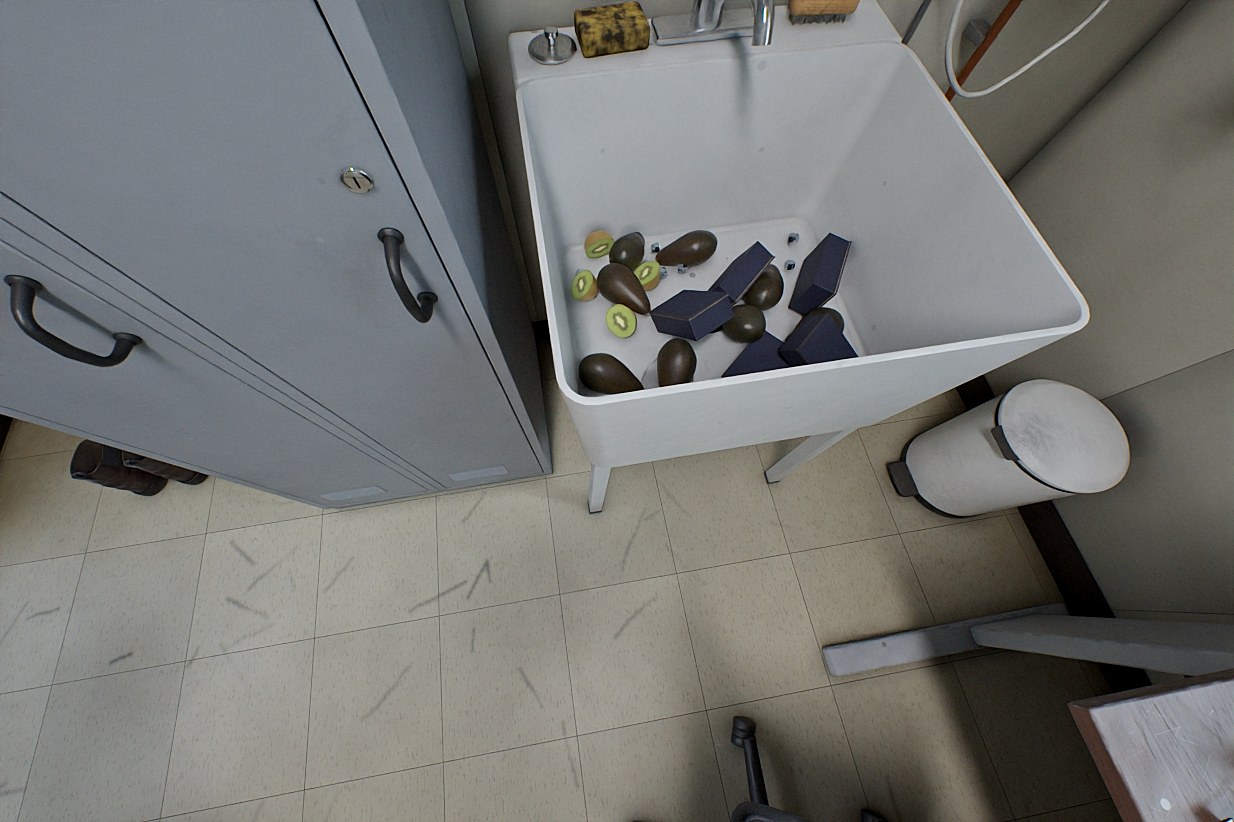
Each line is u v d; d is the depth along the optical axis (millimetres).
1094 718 446
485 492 1261
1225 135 770
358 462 907
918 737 1044
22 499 1255
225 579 1175
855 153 763
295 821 987
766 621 1136
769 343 765
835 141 776
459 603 1153
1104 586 1061
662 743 1040
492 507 1245
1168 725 443
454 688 1082
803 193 868
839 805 996
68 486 1269
